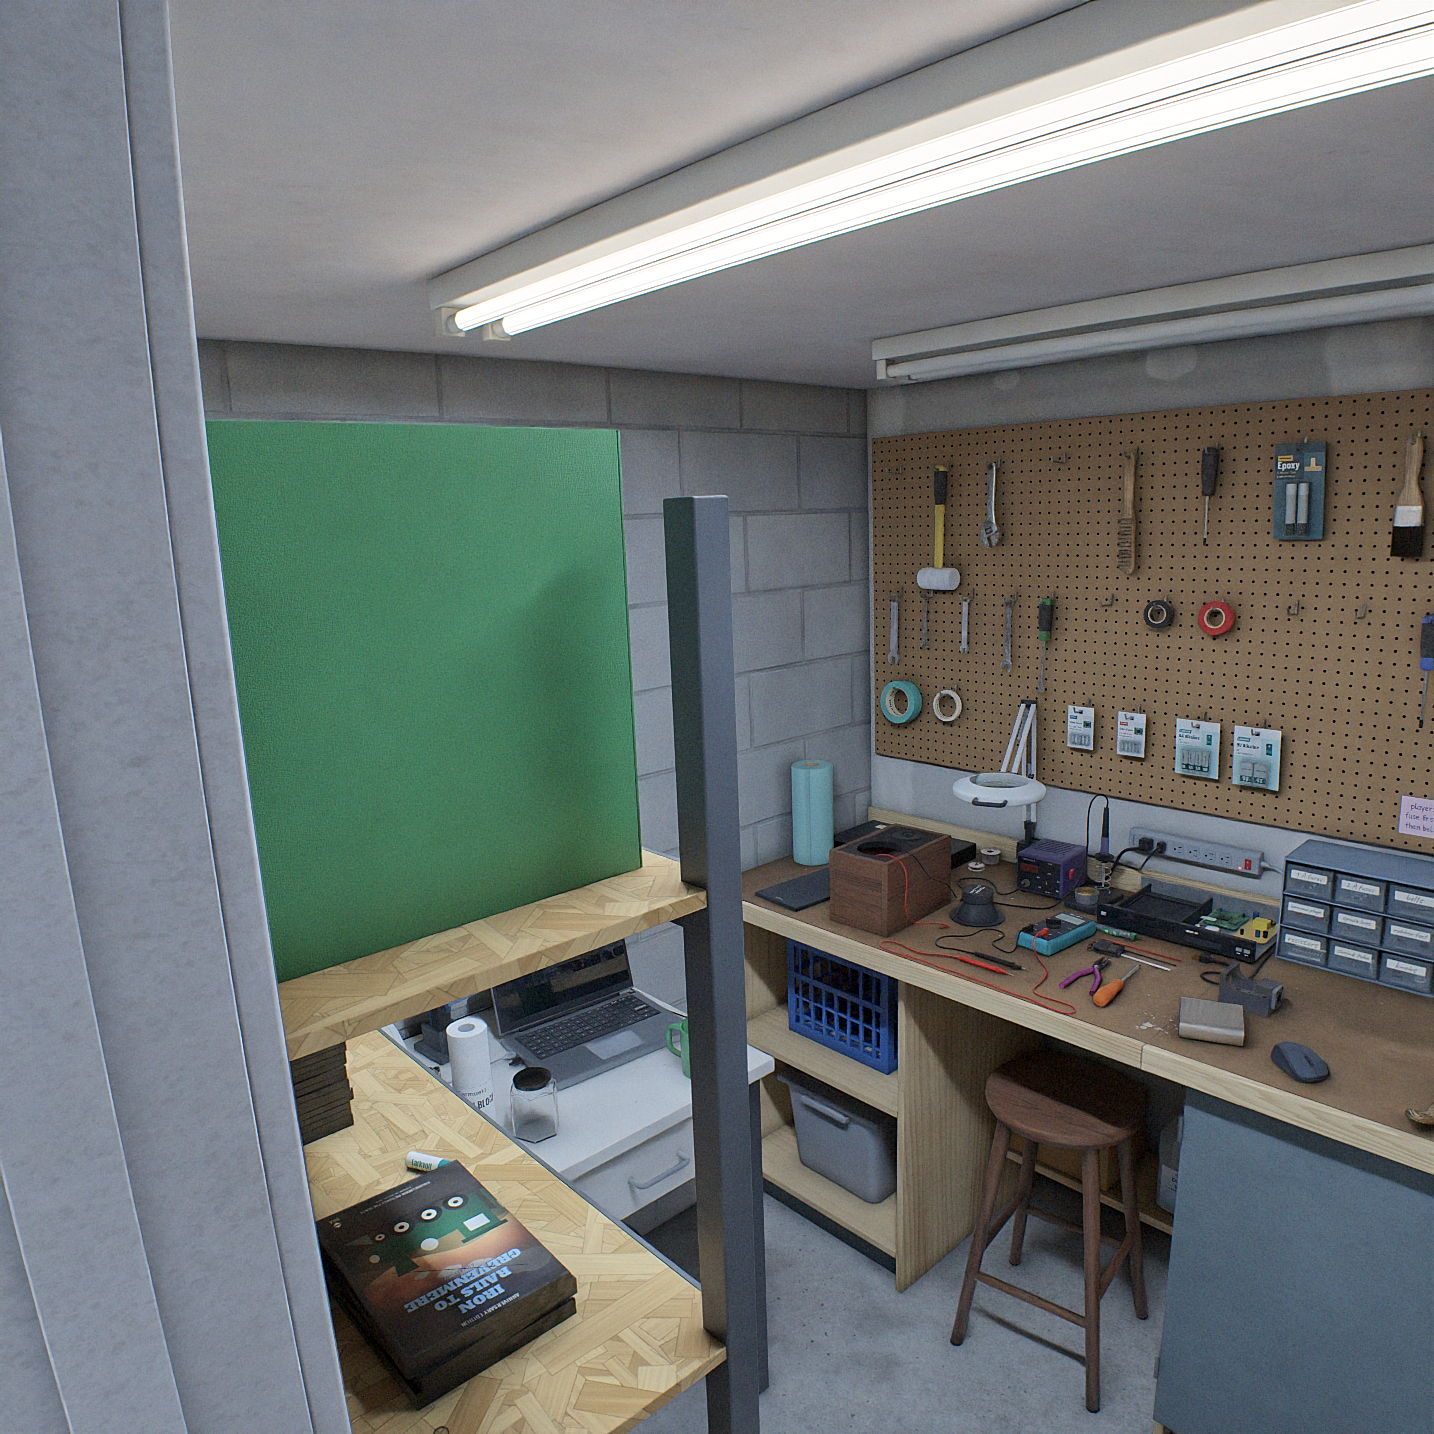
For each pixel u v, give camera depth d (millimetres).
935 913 2316
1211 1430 1741
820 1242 2512
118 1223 321
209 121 775
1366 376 1869
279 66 690
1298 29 560
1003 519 2489
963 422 2556
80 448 300
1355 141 898
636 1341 726
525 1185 912
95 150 291
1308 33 556
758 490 2532
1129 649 2299
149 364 310
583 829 659
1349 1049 1641
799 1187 2569
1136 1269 2167
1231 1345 1692
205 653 337
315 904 542
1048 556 2414
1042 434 2374
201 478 329
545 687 626
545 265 1144
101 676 311
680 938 2530
